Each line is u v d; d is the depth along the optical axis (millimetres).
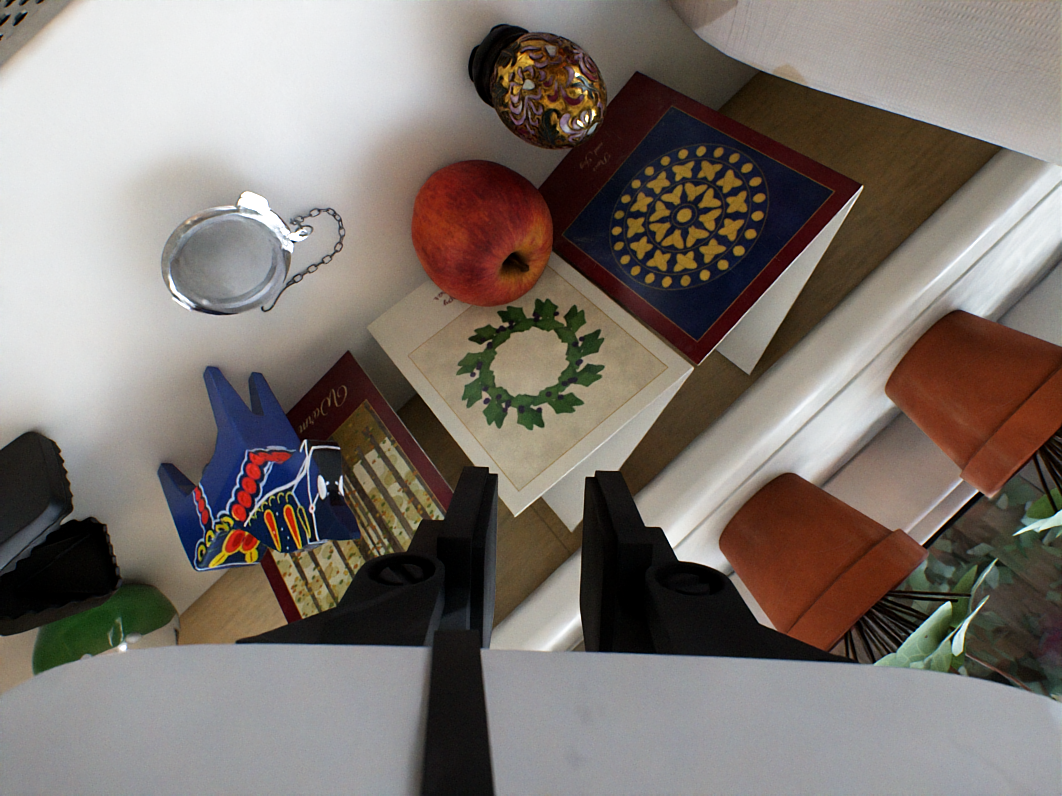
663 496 302
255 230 254
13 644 353
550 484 283
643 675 55
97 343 278
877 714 51
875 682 56
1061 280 435
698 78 396
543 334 326
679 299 309
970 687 57
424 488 308
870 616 319
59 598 304
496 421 307
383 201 318
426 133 309
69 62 214
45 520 258
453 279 300
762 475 334
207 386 313
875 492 424
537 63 261
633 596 96
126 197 249
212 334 308
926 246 303
